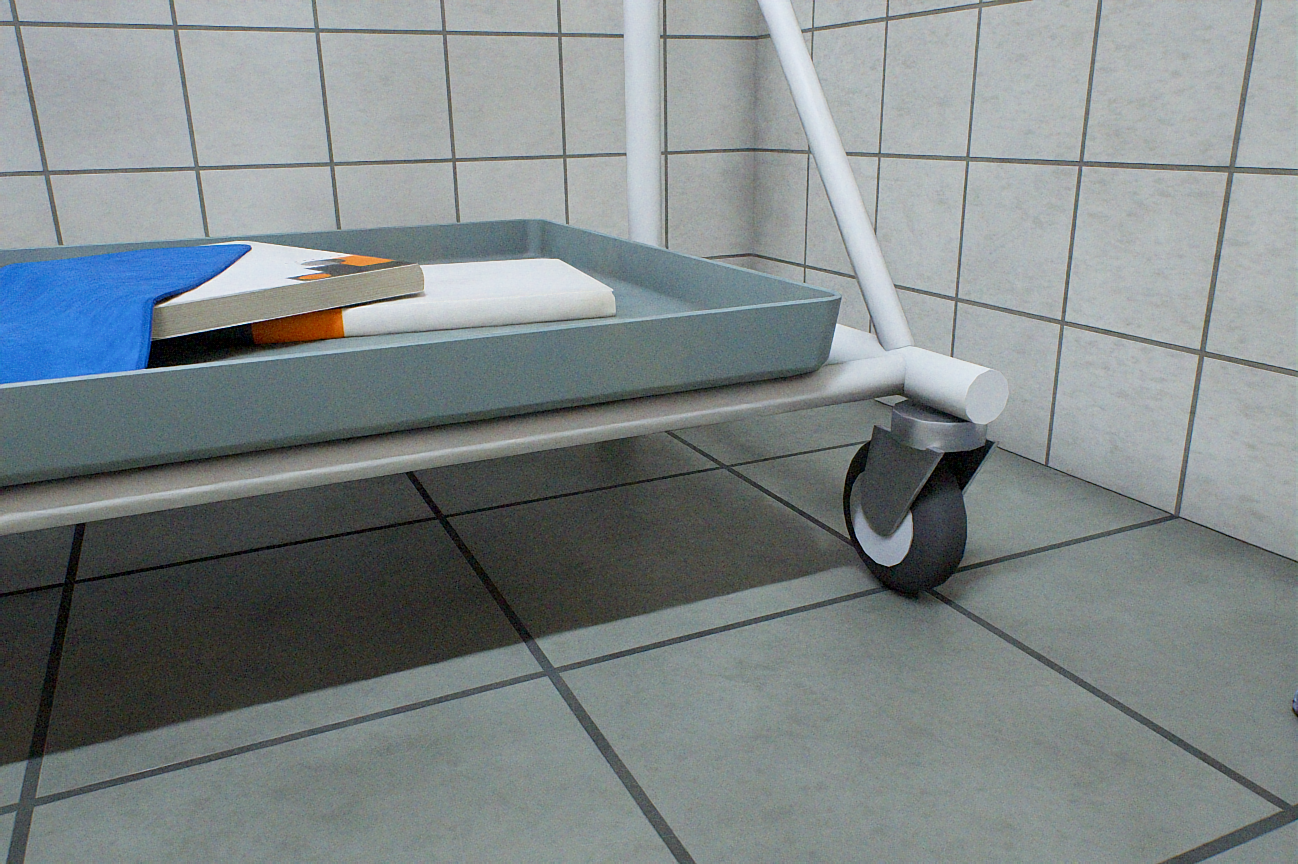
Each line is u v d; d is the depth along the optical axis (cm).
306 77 78.6
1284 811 34.9
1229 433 56.0
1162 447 60.0
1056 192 64.4
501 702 42.1
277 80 77.8
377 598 51.4
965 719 40.3
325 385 35.0
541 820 35.0
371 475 37.7
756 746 38.8
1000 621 48.0
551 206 89.7
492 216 87.7
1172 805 35.3
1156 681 42.8
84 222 75.0
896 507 48.1
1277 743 38.6
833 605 49.8
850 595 50.8
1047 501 62.4
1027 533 57.8
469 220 86.9
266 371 33.9
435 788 36.8
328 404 35.3
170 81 74.8
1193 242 56.3
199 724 41.0
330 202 81.8
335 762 38.4
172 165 76.3
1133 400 61.4
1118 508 61.2
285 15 76.8
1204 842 33.5
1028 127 65.8
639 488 65.8
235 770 38.0
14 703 42.7
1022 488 64.6
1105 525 58.7
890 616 48.6
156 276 51.7
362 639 47.4
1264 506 54.8
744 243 98.9
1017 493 63.8
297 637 47.7
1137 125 58.5
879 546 50.3
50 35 71.1
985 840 33.7
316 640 47.3
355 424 36.0
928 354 46.8
